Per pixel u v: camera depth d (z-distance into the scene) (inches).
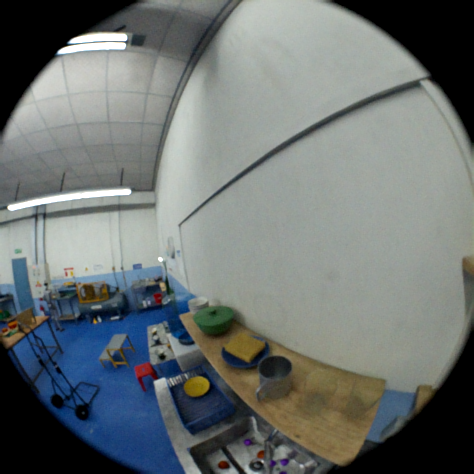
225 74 18.26
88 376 27.75
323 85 6.89
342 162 8.28
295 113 10.35
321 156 9.62
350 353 7.76
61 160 49.35
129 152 83.50
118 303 108.89
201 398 17.99
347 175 8.20
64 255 89.55
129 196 145.83
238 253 21.28
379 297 6.62
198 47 23.37
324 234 10.60
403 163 4.38
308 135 10.04
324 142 9.03
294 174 12.22
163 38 15.35
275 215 14.88
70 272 91.74
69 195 65.80
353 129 6.67
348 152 7.64
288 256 13.98
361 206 7.74
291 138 11.07
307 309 12.21
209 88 24.39
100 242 120.83
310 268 11.94
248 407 15.30
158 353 45.96
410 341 3.51
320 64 5.83
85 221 110.20
